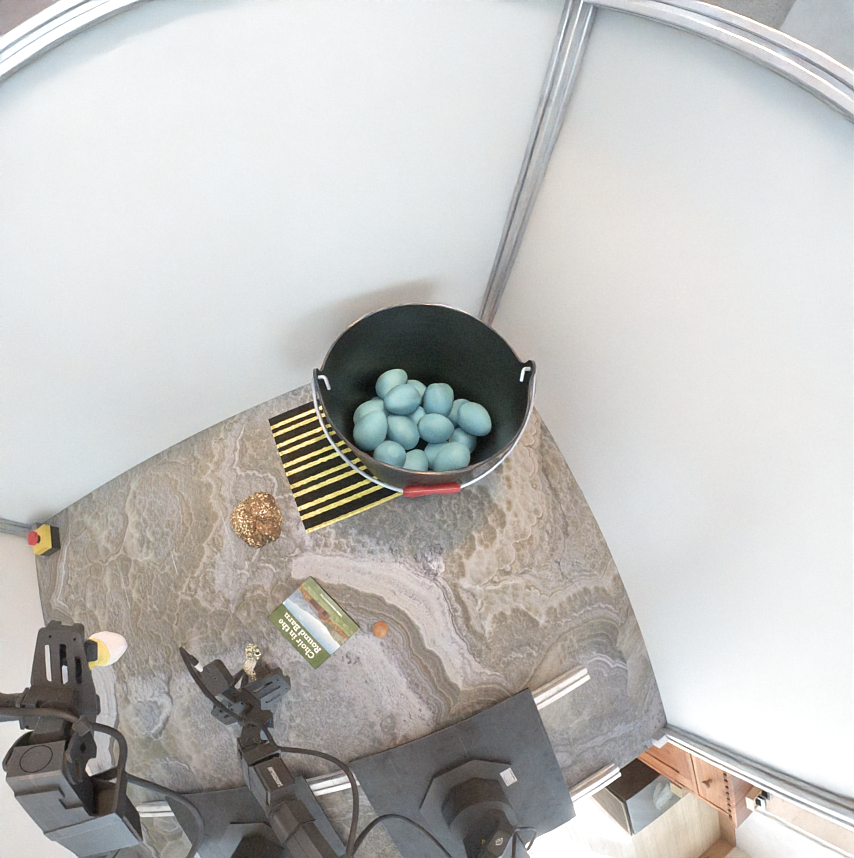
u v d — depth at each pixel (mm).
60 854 254
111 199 193
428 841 439
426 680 561
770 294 157
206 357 503
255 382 630
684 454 359
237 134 197
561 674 556
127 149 154
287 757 519
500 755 487
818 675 175
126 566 613
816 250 92
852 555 140
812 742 163
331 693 555
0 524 502
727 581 330
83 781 126
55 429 431
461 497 646
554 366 569
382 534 630
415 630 585
